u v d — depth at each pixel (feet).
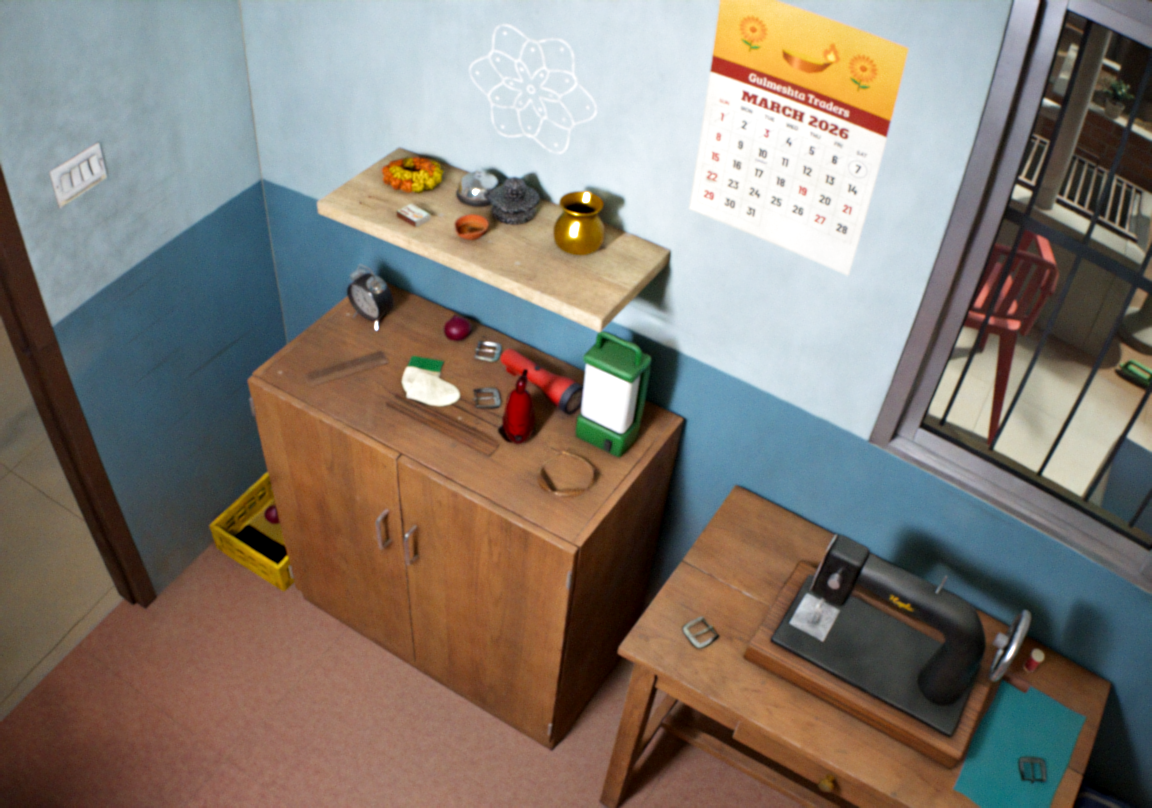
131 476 8.055
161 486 8.459
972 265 4.903
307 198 7.528
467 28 5.604
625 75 5.252
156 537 8.719
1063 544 5.555
